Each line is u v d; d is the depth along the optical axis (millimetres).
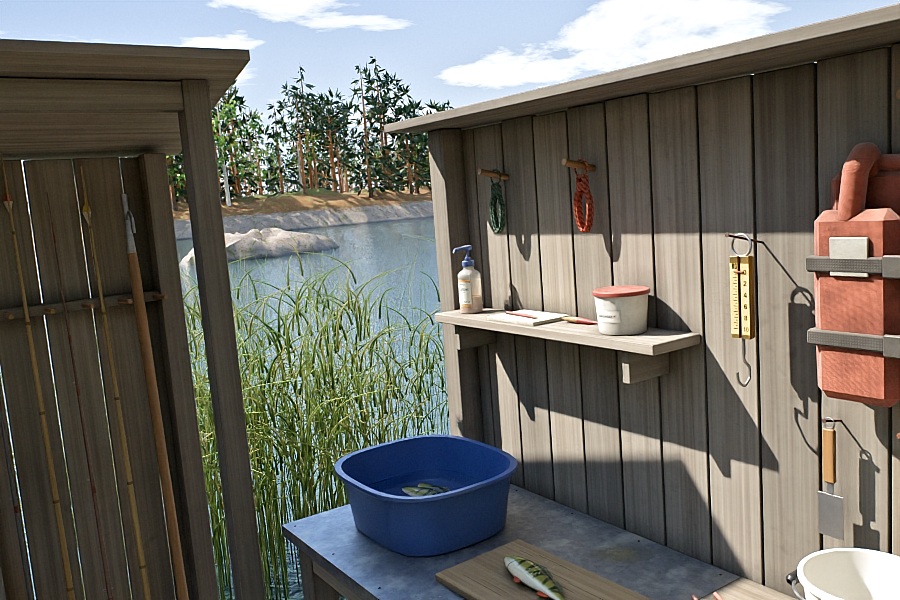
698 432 1581
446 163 2070
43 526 2102
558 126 1791
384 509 1720
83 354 2131
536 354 1966
